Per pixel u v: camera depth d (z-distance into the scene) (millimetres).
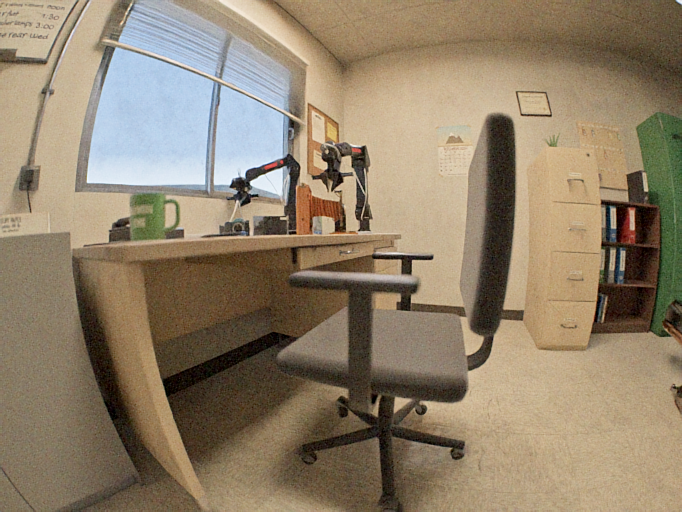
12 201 415
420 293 2368
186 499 490
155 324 958
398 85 2210
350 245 1042
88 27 451
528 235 1853
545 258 1394
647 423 407
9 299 255
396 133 2297
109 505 350
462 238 2137
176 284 1057
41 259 333
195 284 1150
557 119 1556
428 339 640
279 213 1750
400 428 736
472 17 1424
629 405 571
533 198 1657
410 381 473
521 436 699
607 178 1389
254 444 795
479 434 774
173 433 408
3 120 291
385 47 2090
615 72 1065
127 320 384
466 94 1925
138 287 375
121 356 455
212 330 1291
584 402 745
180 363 1104
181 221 1112
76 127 595
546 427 697
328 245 891
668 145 724
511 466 574
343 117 2519
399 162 2324
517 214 1881
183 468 409
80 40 452
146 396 403
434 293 2305
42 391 297
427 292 2336
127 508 373
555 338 1290
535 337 1471
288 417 973
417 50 2049
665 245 956
